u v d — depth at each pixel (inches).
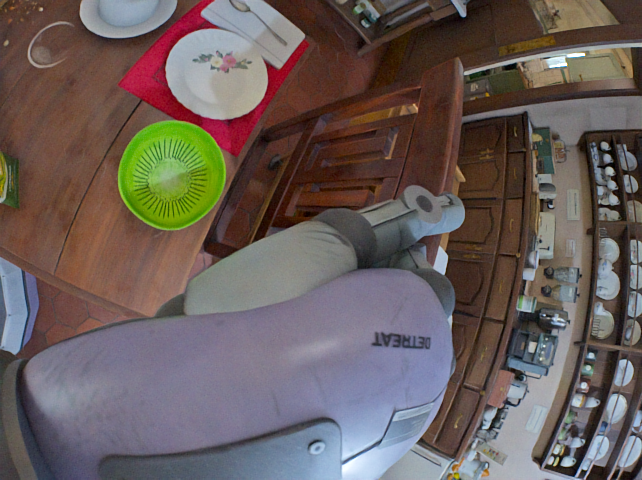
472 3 48.33
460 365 62.14
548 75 85.23
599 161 59.99
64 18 8.00
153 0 10.58
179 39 13.85
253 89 17.51
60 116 10.01
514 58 33.77
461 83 14.19
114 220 13.21
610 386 34.66
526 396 57.59
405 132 15.04
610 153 56.57
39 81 8.38
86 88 10.74
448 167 12.55
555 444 42.45
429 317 2.05
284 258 2.03
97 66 10.83
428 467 51.99
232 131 17.39
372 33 59.61
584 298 55.29
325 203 17.29
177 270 15.94
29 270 10.13
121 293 13.65
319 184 19.11
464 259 74.91
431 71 15.08
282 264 1.98
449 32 51.52
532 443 48.30
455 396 59.53
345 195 16.33
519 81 84.01
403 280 2.21
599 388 40.28
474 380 57.20
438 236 12.15
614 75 47.16
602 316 47.91
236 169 18.01
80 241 11.88
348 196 16.12
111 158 12.68
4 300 17.27
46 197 10.21
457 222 3.79
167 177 14.88
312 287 1.98
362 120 28.43
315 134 22.62
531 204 63.35
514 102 71.73
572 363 50.89
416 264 2.92
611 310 46.25
